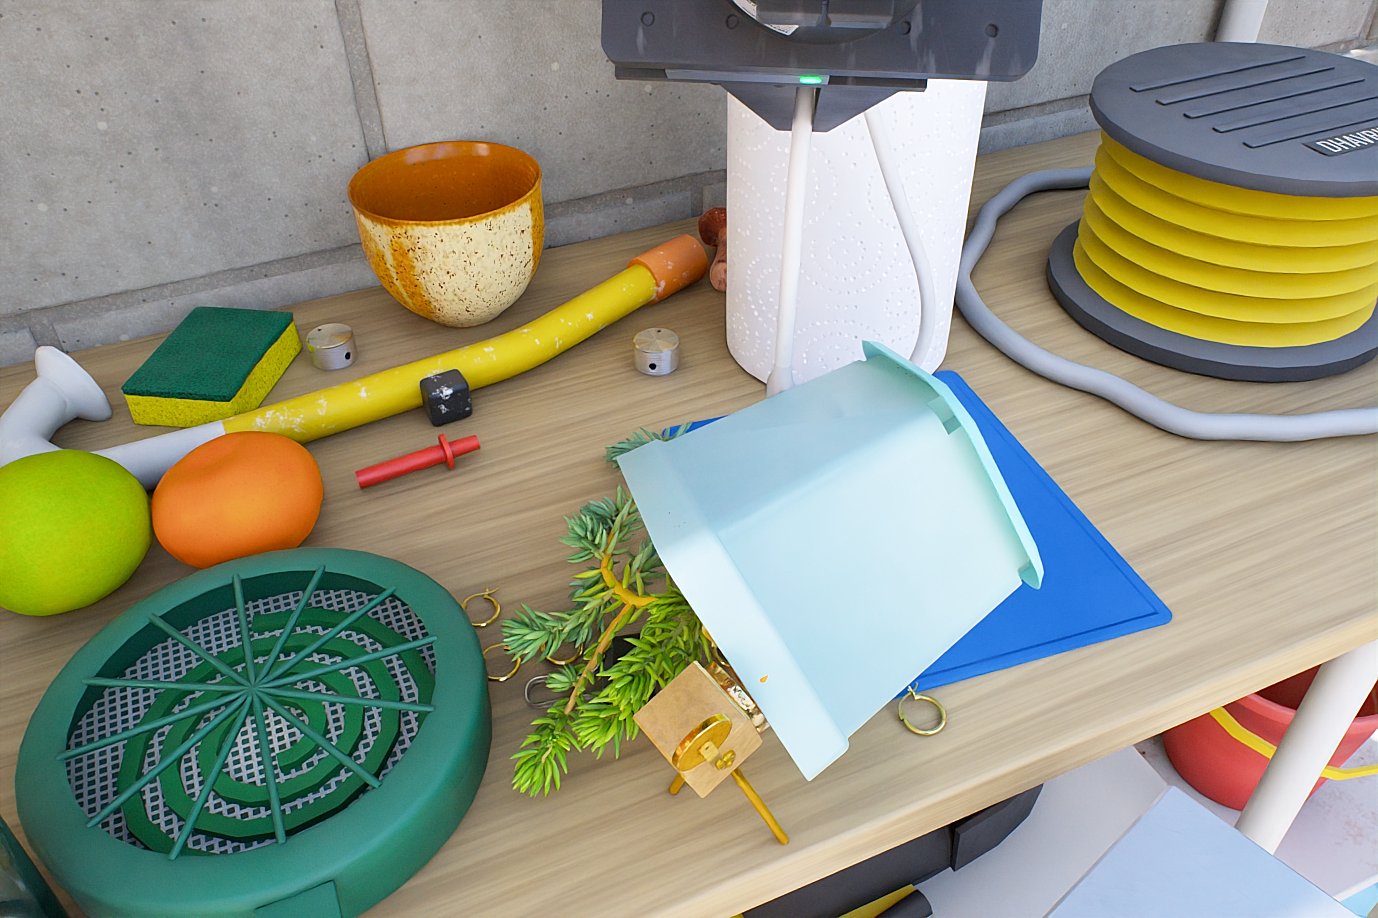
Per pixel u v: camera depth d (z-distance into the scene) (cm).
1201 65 61.3
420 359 61.0
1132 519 50.1
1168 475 52.4
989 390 57.9
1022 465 52.9
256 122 59.4
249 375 56.6
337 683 41.7
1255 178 51.7
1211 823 37.8
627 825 38.4
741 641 33.4
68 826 34.6
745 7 24.7
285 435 53.5
